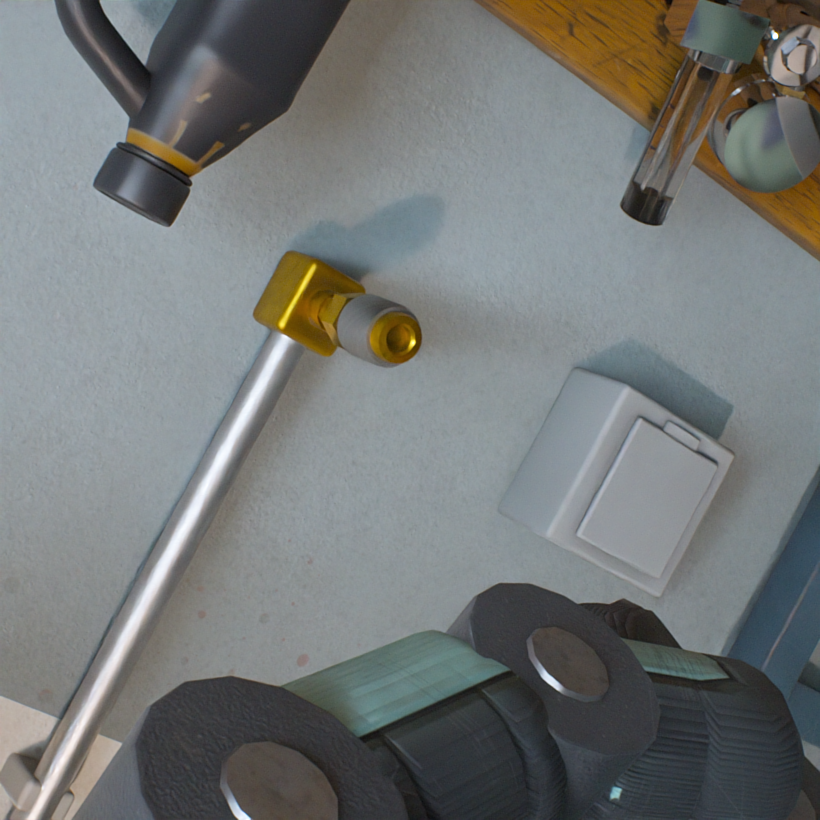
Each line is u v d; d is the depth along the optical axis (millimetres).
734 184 852
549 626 159
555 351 847
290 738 128
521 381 842
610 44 795
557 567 879
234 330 762
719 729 163
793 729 170
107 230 722
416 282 801
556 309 842
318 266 729
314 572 810
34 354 719
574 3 781
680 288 876
